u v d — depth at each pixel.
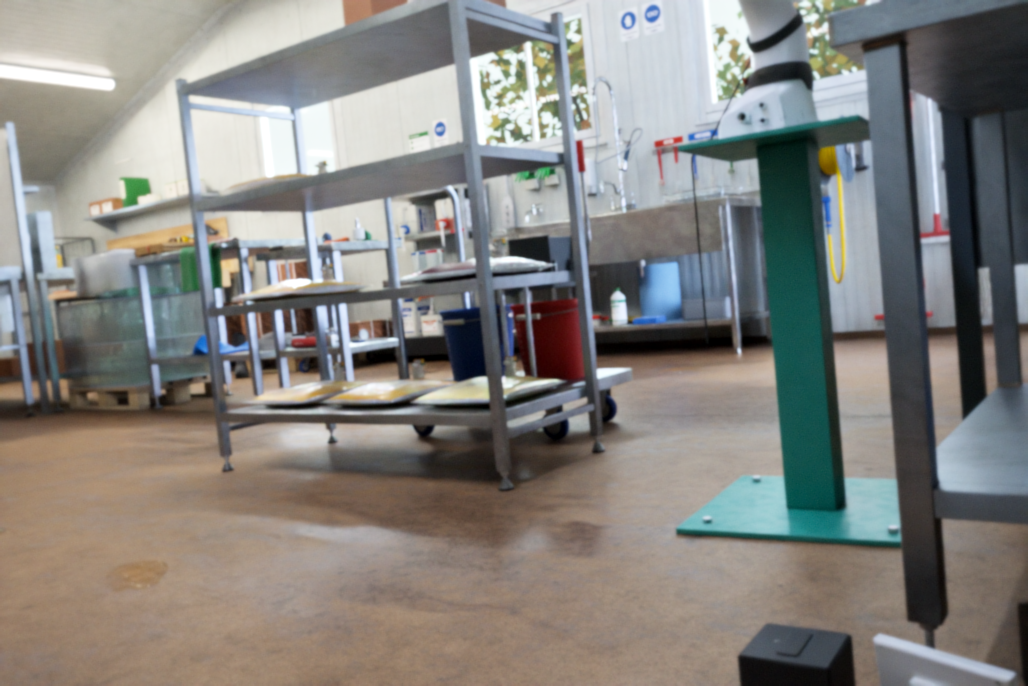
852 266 5.324
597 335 6.404
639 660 1.220
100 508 2.598
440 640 1.360
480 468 2.623
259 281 8.526
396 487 2.479
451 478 2.525
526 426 2.388
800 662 0.948
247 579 1.768
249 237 8.541
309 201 2.971
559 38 2.608
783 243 1.788
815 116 1.768
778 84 1.755
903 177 1.027
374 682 1.235
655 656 1.228
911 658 0.931
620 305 5.729
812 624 1.282
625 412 3.402
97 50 8.261
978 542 1.556
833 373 1.835
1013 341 1.689
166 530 2.246
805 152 1.749
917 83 1.309
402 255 7.417
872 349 4.683
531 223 6.631
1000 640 1.171
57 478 3.199
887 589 1.384
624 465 2.467
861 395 3.245
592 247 5.636
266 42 8.112
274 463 3.058
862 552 1.565
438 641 1.357
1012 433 1.296
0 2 7.185
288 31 7.930
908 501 1.062
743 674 0.979
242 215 8.567
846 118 1.592
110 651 1.453
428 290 2.382
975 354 1.872
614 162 6.177
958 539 1.582
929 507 1.049
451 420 2.384
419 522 2.075
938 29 0.989
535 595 1.514
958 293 1.878
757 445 2.555
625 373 3.188
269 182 8.316
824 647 0.978
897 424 1.060
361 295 2.531
